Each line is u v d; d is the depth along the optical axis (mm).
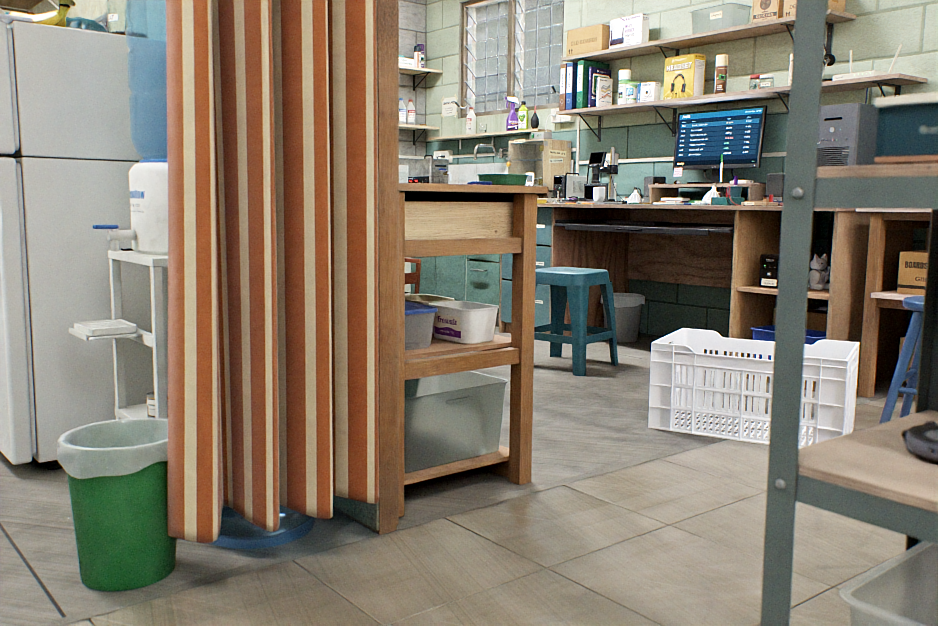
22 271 2289
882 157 918
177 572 1763
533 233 2249
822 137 3484
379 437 1933
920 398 1224
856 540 1976
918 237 3771
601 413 3111
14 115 2246
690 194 4679
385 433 1942
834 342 2965
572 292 3781
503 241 2197
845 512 933
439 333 2325
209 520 1629
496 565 1807
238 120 1640
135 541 1670
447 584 1716
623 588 1709
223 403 1789
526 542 1930
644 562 1833
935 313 1224
